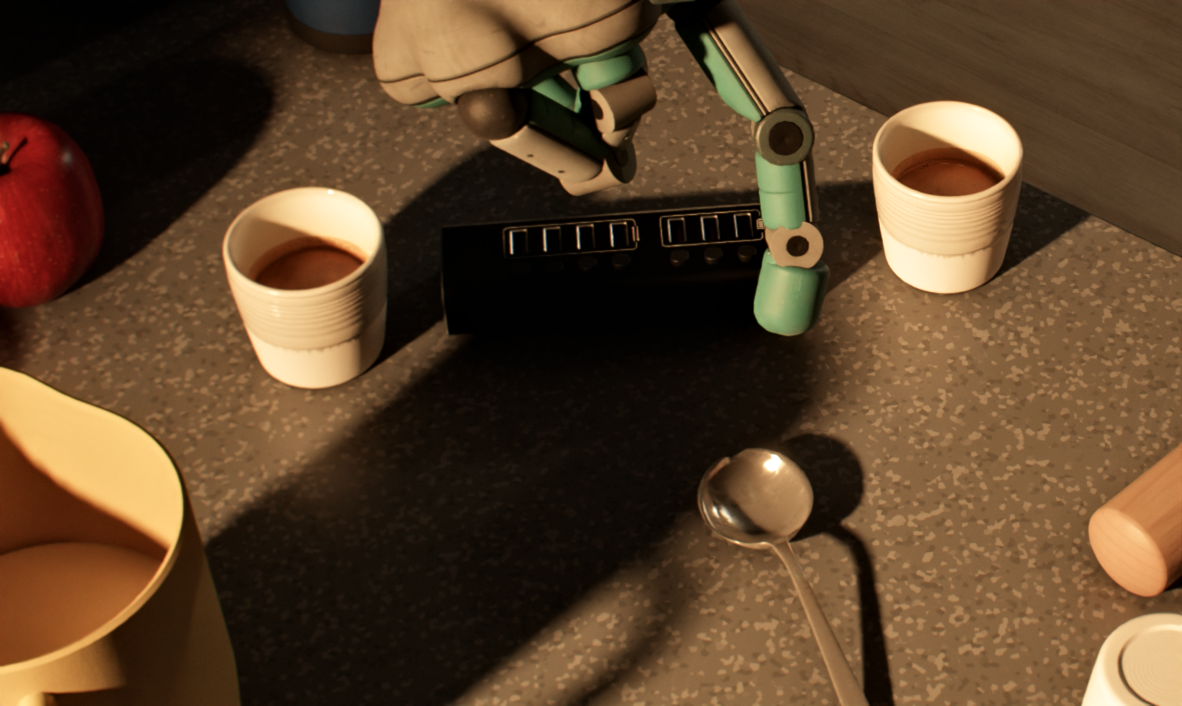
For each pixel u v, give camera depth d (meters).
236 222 1.171
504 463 1.161
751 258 1.211
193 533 0.946
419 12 0.983
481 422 1.177
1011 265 1.255
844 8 2.839
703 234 1.223
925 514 1.148
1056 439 1.180
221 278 1.235
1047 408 1.192
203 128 1.305
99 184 1.276
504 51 0.972
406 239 1.256
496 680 1.081
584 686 1.080
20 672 0.894
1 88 1.321
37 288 1.204
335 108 1.318
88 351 1.200
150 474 0.980
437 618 1.102
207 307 1.221
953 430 1.182
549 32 0.980
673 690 1.080
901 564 1.128
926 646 1.099
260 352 1.182
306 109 1.317
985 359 1.212
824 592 1.117
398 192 1.278
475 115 0.978
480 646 1.093
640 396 1.191
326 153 1.295
